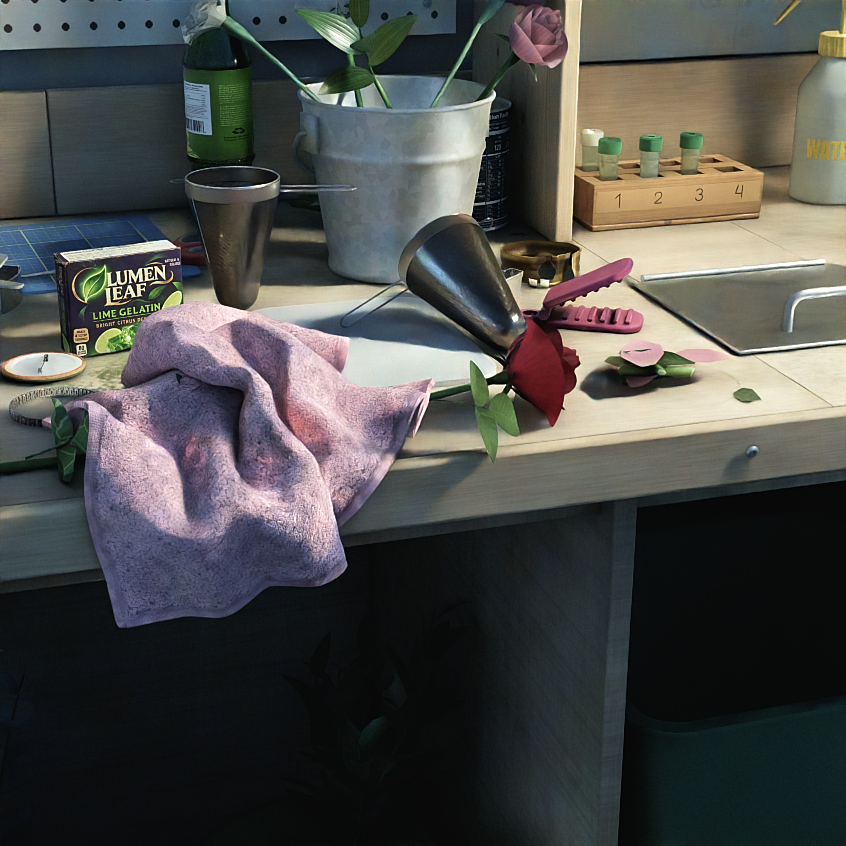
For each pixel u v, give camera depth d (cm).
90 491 88.6
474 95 134.2
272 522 89.0
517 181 148.7
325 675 134.9
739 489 112.2
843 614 152.1
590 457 98.4
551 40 120.9
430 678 138.6
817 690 157.6
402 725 127.3
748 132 169.9
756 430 101.5
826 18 169.1
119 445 88.9
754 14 166.3
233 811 181.1
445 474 95.6
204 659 172.9
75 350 111.9
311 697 138.0
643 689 156.8
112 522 88.8
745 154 170.7
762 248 141.0
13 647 165.5
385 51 115.8
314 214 152.1
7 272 125.0
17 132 146.7
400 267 117.1
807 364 111.8
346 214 128.5
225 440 91.5
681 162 153.8
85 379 108.3
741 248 141.0
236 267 119.4
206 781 178.5
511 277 123.3
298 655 176.4
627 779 124.9
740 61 166.7
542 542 121.4
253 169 122.2
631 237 144.5
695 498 111.3
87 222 147.6
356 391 98.7
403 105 137.9
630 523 108.0
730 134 169.3
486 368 109.5
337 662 178.3
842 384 108.0
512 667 131.5
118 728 172.7
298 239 143.4
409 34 153.7
